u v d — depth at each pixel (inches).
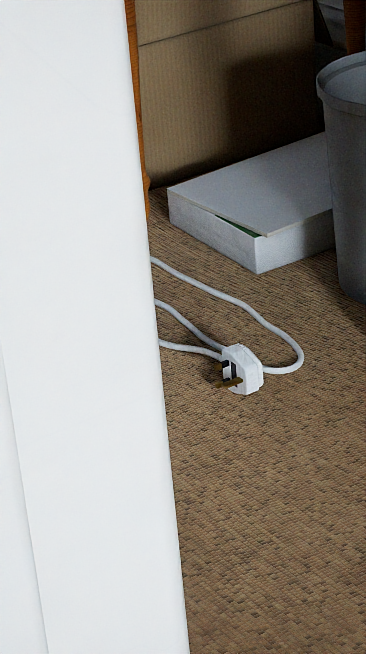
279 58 89.51
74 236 7.19
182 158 88.19
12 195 6.93
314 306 73.70
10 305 7.12
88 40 6.87
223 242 79.05
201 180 82.50
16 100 6.77
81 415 7.58
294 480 60.88
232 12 86.39
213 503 59.94
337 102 68.71
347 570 55.56
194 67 86.42
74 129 6.99
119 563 8.05
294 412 65.38
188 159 88.44
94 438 7.67
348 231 72.07
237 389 66.83
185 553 57.24
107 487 7.83
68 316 7.33
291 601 54.26
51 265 7.17
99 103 7.01
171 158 87.77
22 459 7.47
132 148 7.22
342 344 70.22
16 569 7.43
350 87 73.98
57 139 6.95
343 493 59.82
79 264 7.26
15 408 7.34
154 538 8.13
